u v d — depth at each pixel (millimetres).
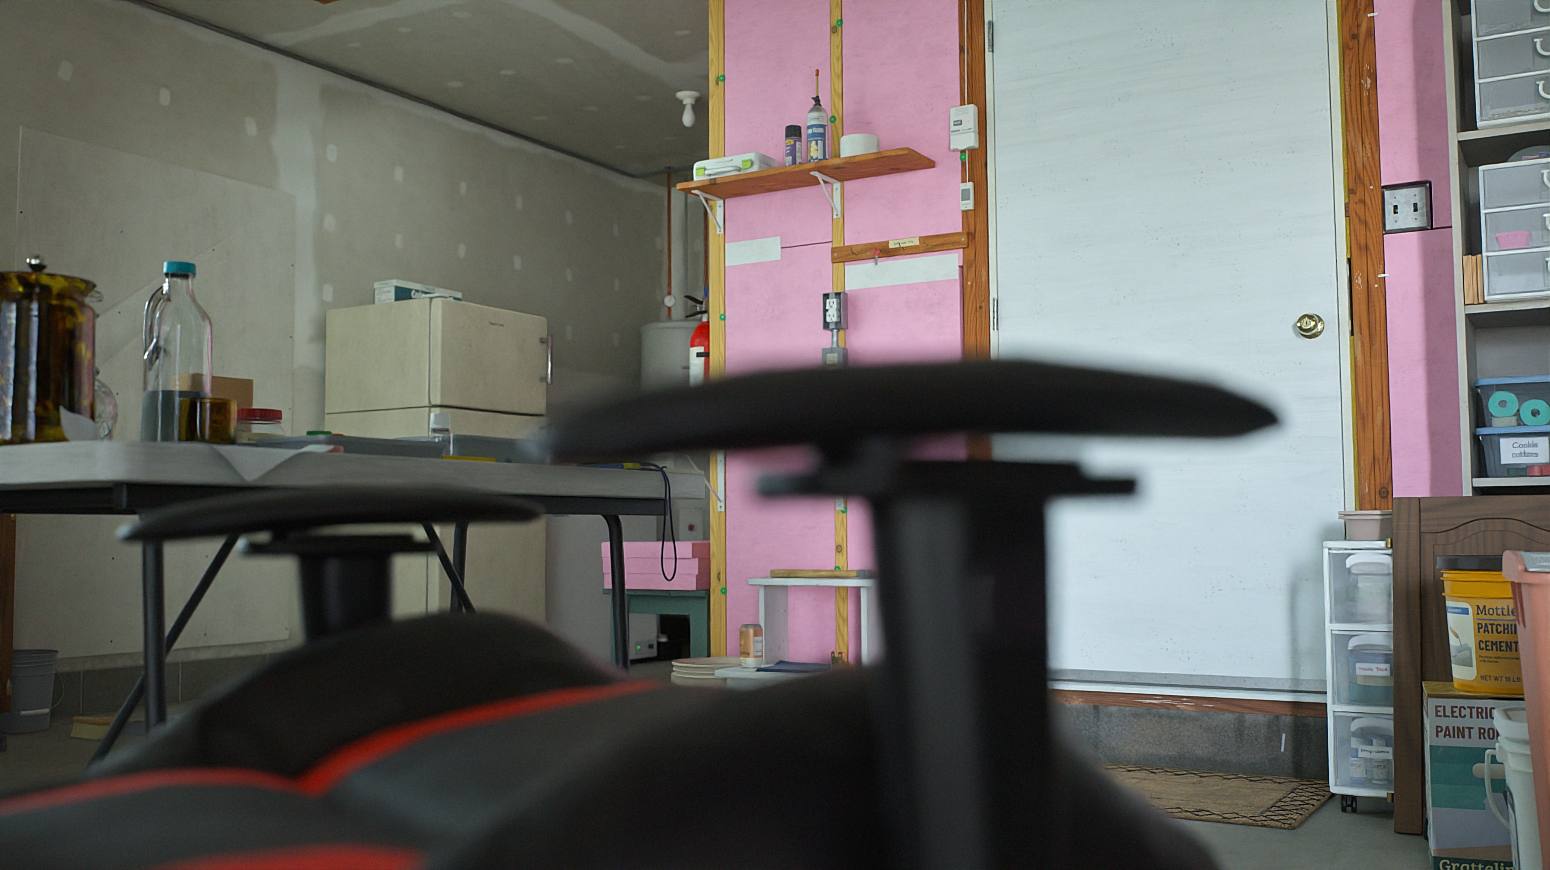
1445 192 3427
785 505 406
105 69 5129
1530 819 2233
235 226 5593
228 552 2032
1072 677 3842
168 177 5336
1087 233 3892
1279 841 2839
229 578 5504
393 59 5942
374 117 6264
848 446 384
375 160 6260
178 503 1691
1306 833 2911
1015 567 402
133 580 5143
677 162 7642
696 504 7385
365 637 810
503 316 5911
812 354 4324
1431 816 2562
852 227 4276
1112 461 3821
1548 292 2995
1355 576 3394
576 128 6986
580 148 7351
